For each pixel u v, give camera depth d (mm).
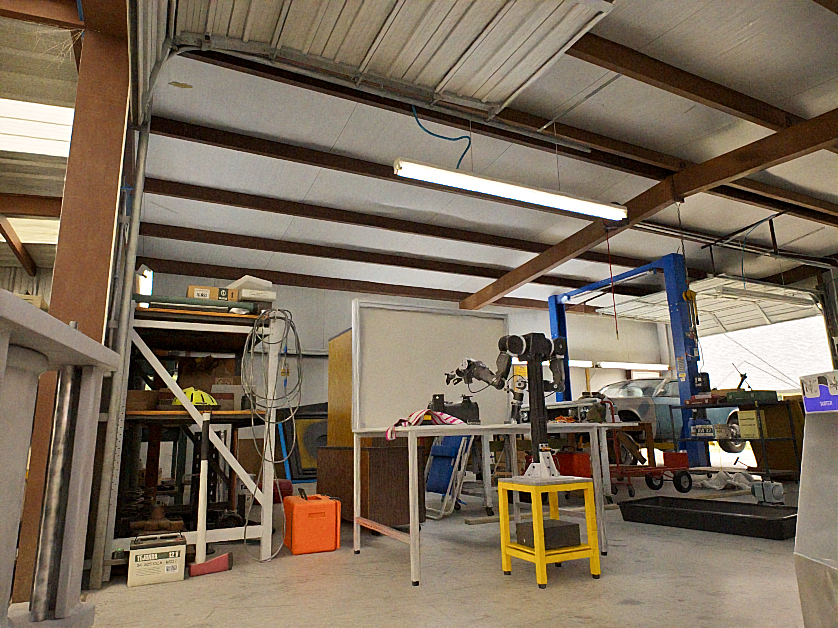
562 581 2632
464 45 3687
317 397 9891
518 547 2716
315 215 7584
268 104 5474
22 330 531
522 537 2759
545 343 2966
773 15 4284
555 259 8941
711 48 4704
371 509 3911
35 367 647
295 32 3518
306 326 10071
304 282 10009
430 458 5106
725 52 4753
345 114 5735
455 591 2510
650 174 6986
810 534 1261
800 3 4161
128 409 3366
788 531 3486
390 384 3724
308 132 5973
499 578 2714
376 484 3966
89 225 2943
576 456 5462
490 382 2837
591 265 10493
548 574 2767
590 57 4582
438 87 4076
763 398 6686
